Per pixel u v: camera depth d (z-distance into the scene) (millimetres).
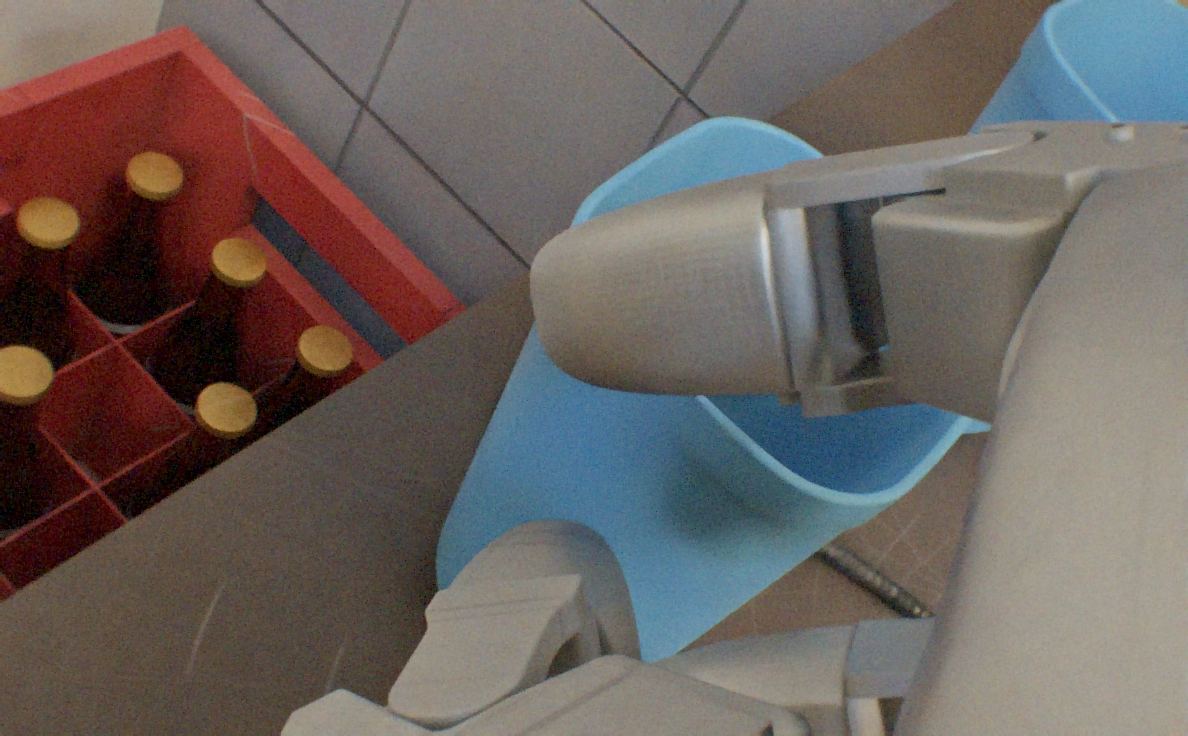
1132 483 74
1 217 827
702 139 241
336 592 278
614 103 711
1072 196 128
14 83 834
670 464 214
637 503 223
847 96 446
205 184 880
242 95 836
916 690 76
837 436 264
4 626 249
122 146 867
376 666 273
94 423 941
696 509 216
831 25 622
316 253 903
